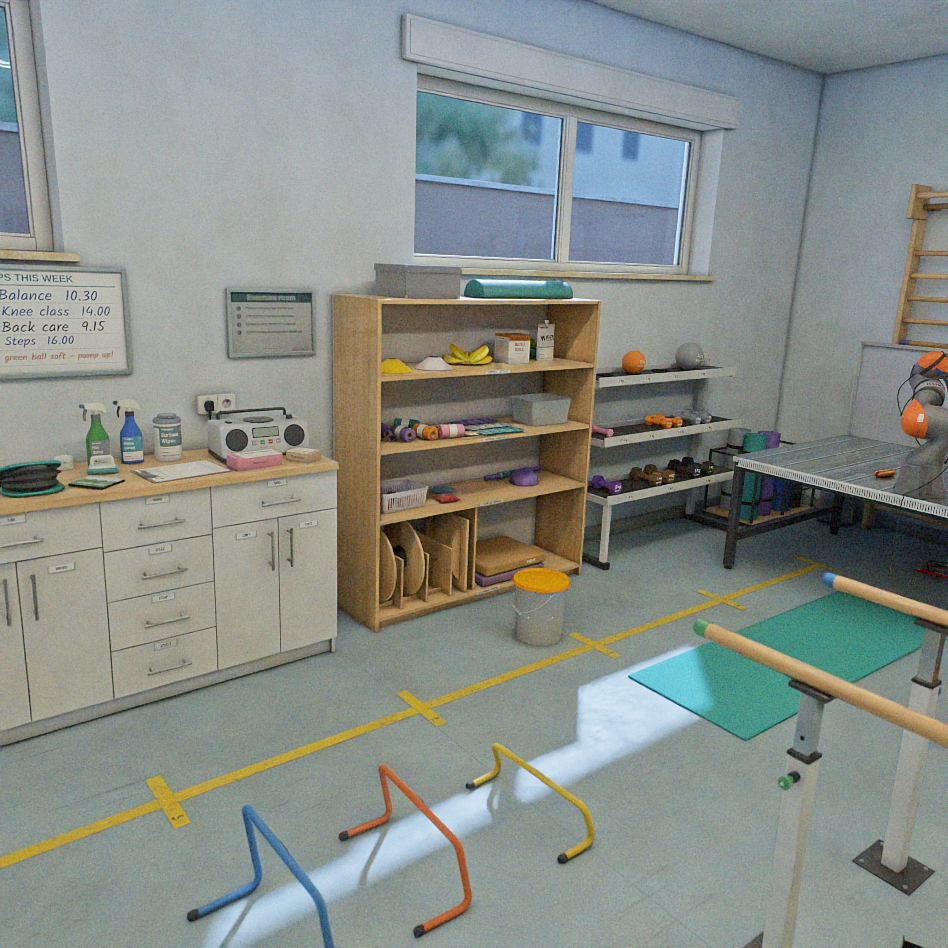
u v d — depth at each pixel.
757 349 6.134
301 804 2.701
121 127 3.188
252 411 3.610
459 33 3.949
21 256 3.046
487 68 4.088
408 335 4.164
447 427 4.029
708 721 3.294
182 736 3.053
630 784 2.873
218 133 3.412
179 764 2.888
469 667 3.646
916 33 4.850
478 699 3.384
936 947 2.249
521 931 2.230
